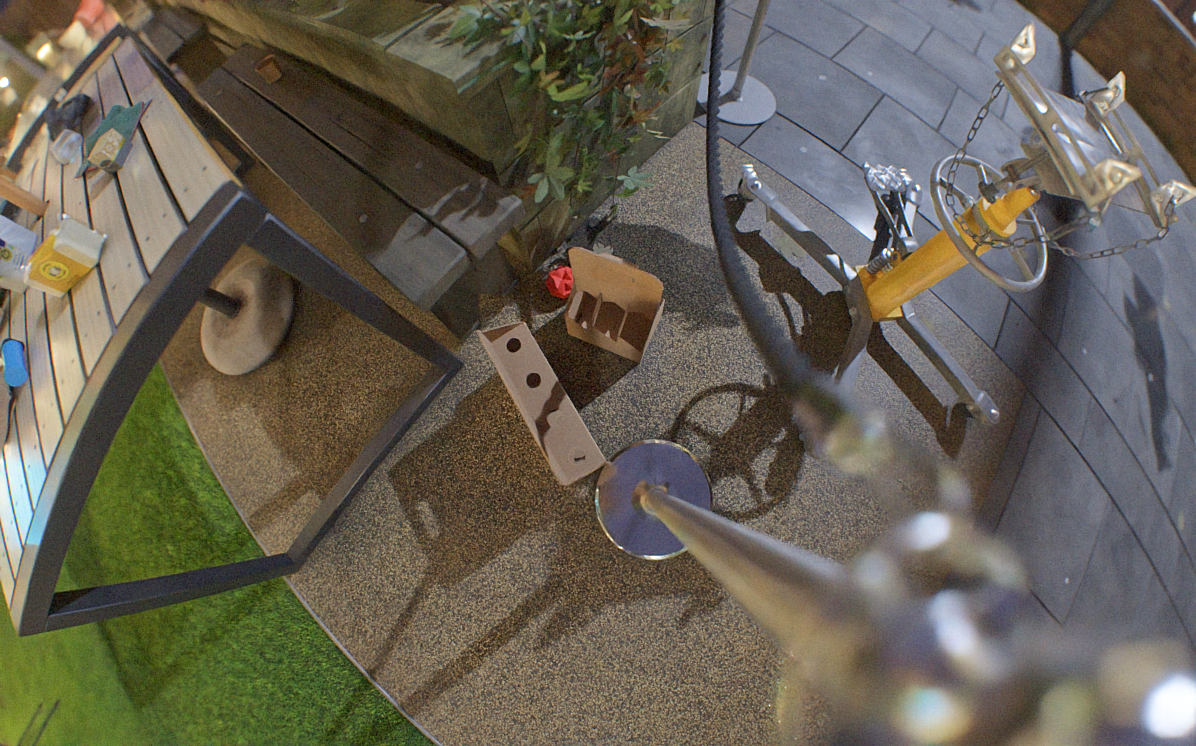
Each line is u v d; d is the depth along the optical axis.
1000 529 0.918
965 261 0.667
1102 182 0.271
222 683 0.859
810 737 0.822
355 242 0.643
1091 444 0.956
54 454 0.266
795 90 1.277
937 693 0.077
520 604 0.923
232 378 1.069
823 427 0.171
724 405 1.020
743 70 1.127
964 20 1.515
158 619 0.889
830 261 0.999
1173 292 1.097
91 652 0.832
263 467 1.005
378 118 0.714
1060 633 0.052
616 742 0.840
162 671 0.854
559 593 0.927
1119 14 1.083
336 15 0.536
